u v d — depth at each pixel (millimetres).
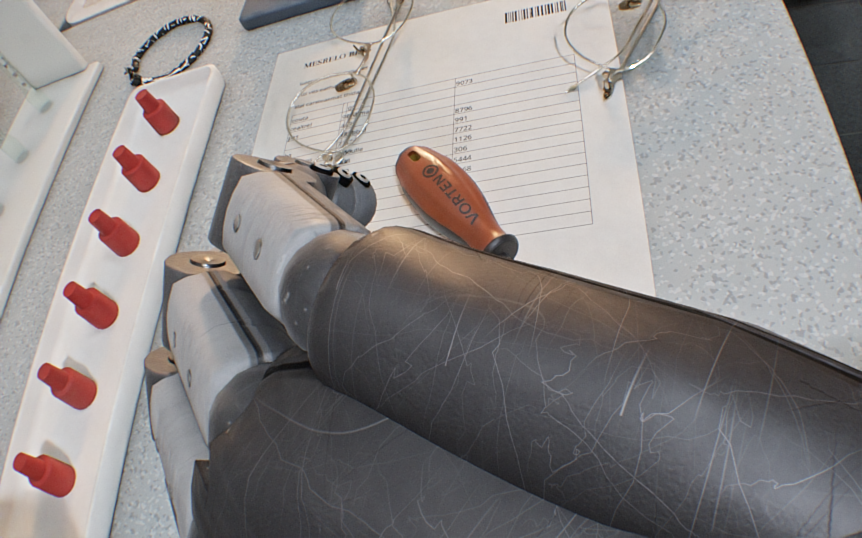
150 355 110
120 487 299
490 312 52
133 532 284
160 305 347
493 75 358
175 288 93
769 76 301
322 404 59
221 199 88
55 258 403
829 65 1375
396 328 54
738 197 275
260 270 70
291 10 444
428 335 53
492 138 335
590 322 50
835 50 1389
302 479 56
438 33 390
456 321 53
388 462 54
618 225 287
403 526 51
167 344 100
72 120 471
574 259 285
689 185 286
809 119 283
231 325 80
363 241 60
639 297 54
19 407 348
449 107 355
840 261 246
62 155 459
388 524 51
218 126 413
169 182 395
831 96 1334
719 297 256
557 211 300
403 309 54
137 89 441
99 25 556
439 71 373
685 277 265
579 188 303
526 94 343
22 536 297
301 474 56
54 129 471
